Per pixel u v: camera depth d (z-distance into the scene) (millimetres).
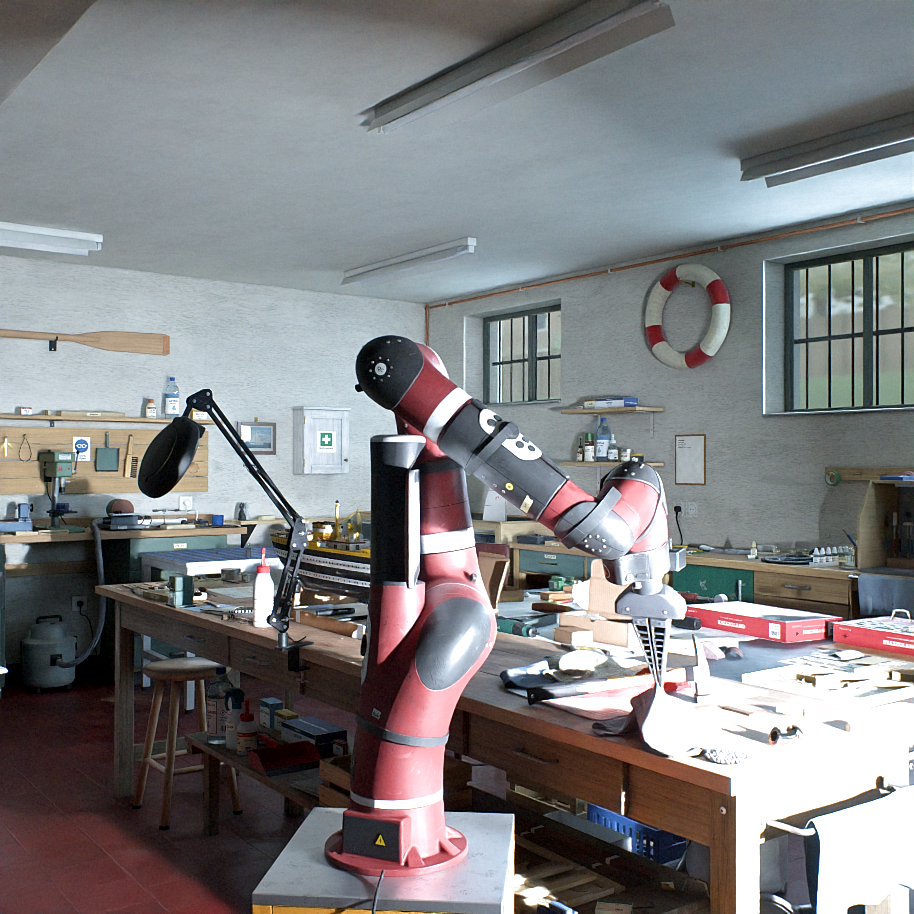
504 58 2840
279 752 3181
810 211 4817
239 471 6735
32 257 5957
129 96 3331
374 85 3227
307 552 3028
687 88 3245
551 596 3672
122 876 3156
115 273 6269
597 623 2830
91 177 4280
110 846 3402
